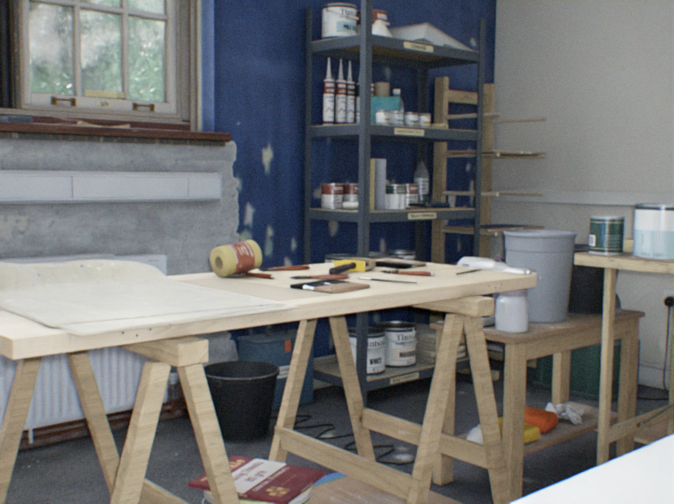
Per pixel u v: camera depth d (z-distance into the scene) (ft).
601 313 9.673
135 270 6.927
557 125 14.649
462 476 9.379
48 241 10.095
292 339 12.005
